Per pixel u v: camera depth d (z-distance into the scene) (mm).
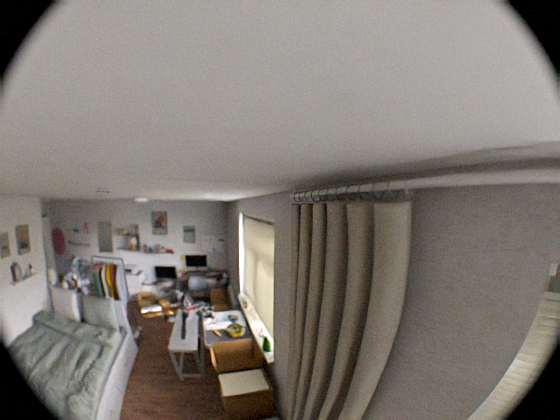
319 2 56
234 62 111
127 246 3618
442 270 344
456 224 320
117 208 3513
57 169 294
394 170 455
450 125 157
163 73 108
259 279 2132
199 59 102
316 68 119
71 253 2852
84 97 94
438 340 299
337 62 108
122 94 118
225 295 3782
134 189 1097
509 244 181
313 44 92
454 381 193
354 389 389
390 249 376
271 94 161
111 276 1887
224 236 4556
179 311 2442
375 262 410
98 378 664
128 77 98
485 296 215
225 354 1705
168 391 1301
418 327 372
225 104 177
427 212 403
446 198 349
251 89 152
